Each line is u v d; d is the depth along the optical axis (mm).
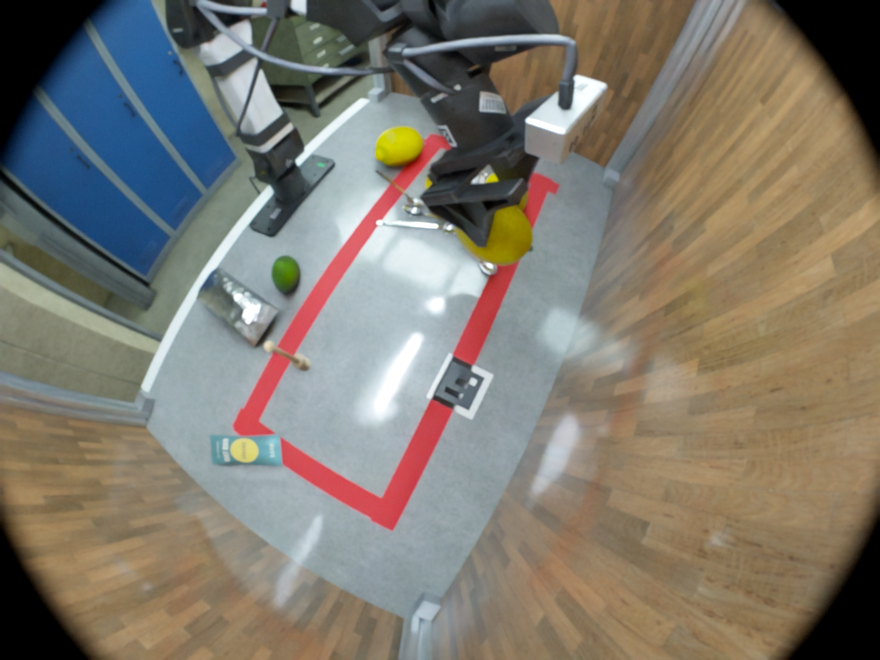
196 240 1495
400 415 405
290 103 1880
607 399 243
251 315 393
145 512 216
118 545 142
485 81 170
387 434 397
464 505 373
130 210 1051
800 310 72
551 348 435
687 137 232
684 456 121
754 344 99
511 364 427
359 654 211
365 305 447
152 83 732
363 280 458
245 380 411
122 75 541
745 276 118
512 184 190
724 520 75
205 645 118
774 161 93
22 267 210
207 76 1237
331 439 393
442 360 427
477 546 344
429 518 367
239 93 255
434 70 158
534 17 102
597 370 293
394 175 520
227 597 195
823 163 51
